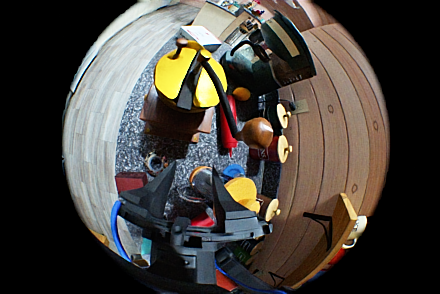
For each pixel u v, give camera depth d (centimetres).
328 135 24.3
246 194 14.8
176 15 72.9
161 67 7.9
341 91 16.8
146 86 18.4
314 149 29.3
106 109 47.3
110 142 53.6
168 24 72.3
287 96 42.2
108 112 49.9
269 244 30.7
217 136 32.0
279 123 32.7
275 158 31.3
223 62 32.4
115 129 58.1
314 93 29.5
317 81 26.7
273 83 34.8
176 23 82.1
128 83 62.7
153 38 66.3
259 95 46.6
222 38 111.5
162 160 19.3
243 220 6.0
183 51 9.3
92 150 33.9
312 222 20.0
